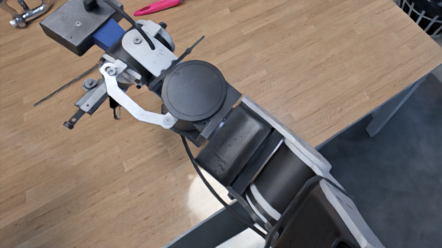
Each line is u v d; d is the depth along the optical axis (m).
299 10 0.808
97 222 0.514
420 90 1.403
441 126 1.299
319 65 0.706
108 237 0.502
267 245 0.237
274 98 0.656
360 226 0.203
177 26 0.775
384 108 1.035
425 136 1.274
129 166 0.570
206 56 0.720
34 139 0.600
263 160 0.308
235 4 0.821
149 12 0.792
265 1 0.828
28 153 0.583
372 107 0.643
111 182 0.553
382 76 0.688
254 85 0.674
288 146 0.309
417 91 1.400
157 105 0.645
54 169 0.566
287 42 0.745
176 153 0.584
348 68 0.701
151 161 0.575
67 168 0.567
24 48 0.733
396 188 1.153
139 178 0.557
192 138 0.333
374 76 0.688
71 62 0.709
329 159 1.218
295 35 0.758
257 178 0.310
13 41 0.746
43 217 0.519
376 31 0.766
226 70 0.697
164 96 0.284
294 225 0.209
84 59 0.714
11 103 0.646
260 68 0.701
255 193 0.297
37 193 0.541
